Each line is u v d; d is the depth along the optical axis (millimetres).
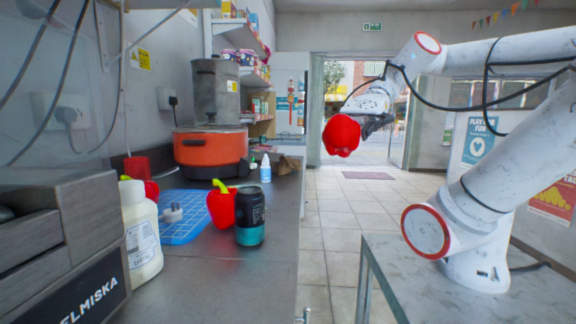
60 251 195
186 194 684
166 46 1005
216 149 763
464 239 444
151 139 923
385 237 759
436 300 501
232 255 397
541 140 326
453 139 2883
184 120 1170
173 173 934
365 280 777
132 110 818
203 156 757
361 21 4264
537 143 330
